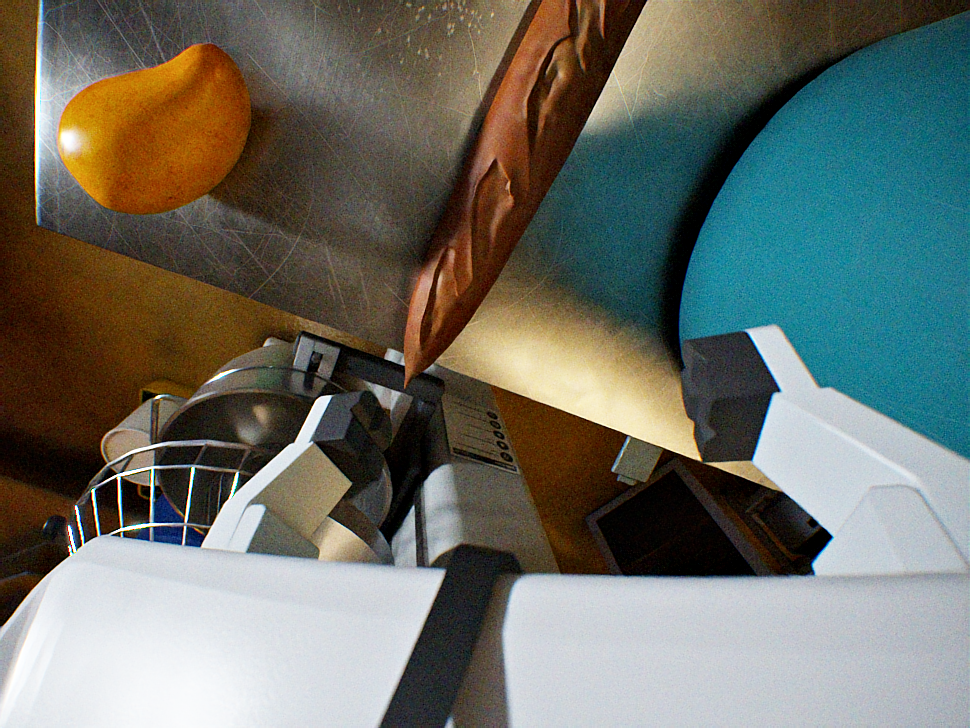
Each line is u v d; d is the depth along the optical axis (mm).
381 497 645
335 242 262
